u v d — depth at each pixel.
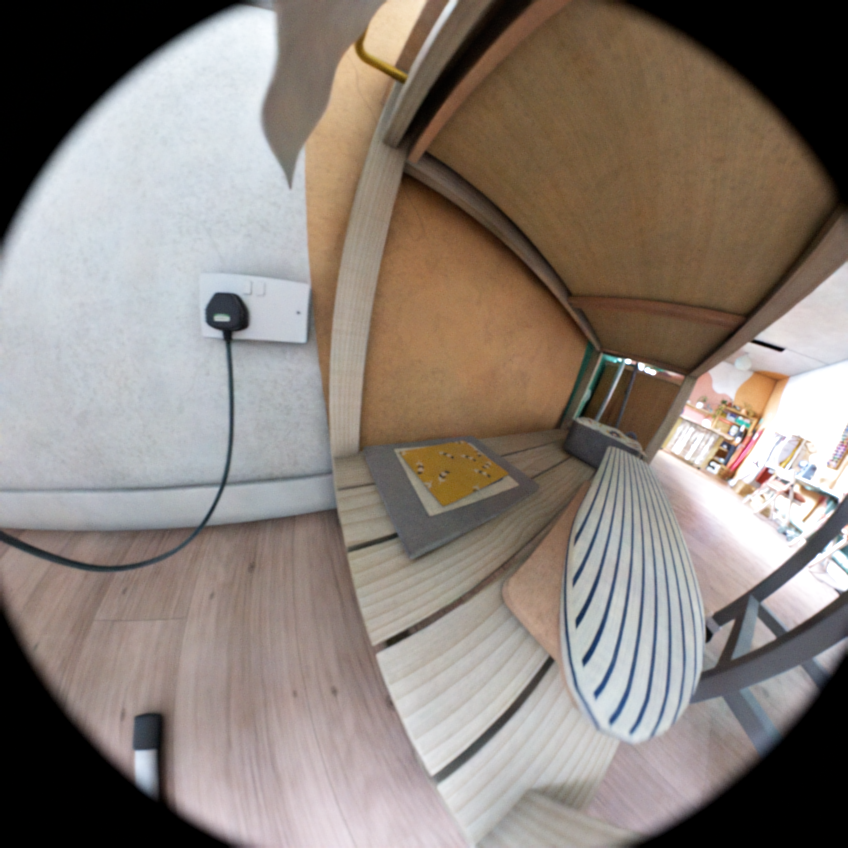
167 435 0.169
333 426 0.265
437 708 0.058
